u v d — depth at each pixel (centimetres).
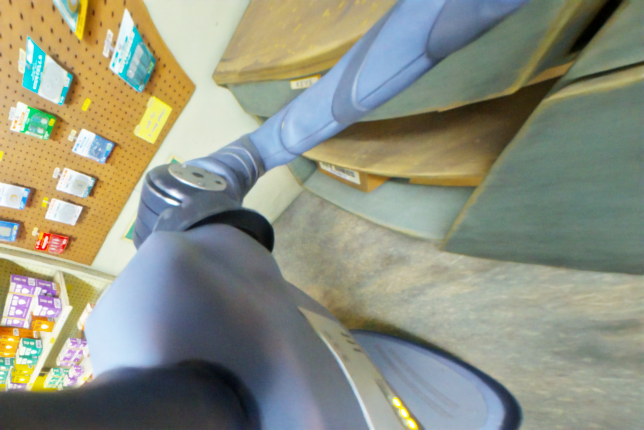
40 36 47.2
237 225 16.8
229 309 10.8
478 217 48.7
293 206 107.6
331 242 92.1
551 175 39.4
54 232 102.4
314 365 9.3
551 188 40.8
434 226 63.2
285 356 8.8
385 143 56.4
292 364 8.6
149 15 48.6
